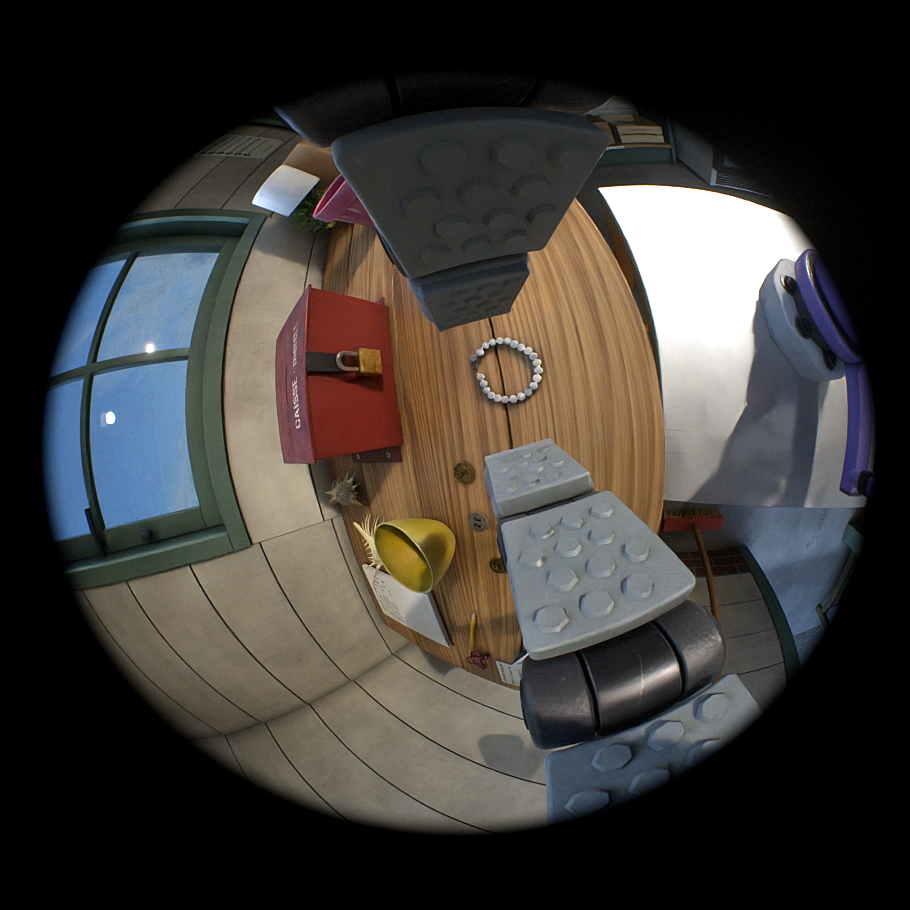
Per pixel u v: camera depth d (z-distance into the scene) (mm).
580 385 171
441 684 403
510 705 302
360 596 501
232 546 277
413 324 264
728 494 141
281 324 372
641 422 146
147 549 133
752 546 439
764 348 83
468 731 229
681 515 684
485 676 314
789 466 78
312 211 263
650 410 140
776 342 66
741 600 264
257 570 312
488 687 377
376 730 215
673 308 148
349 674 388
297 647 317
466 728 240
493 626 272
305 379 199
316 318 203
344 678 372
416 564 284
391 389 292
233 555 280
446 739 204
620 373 149
